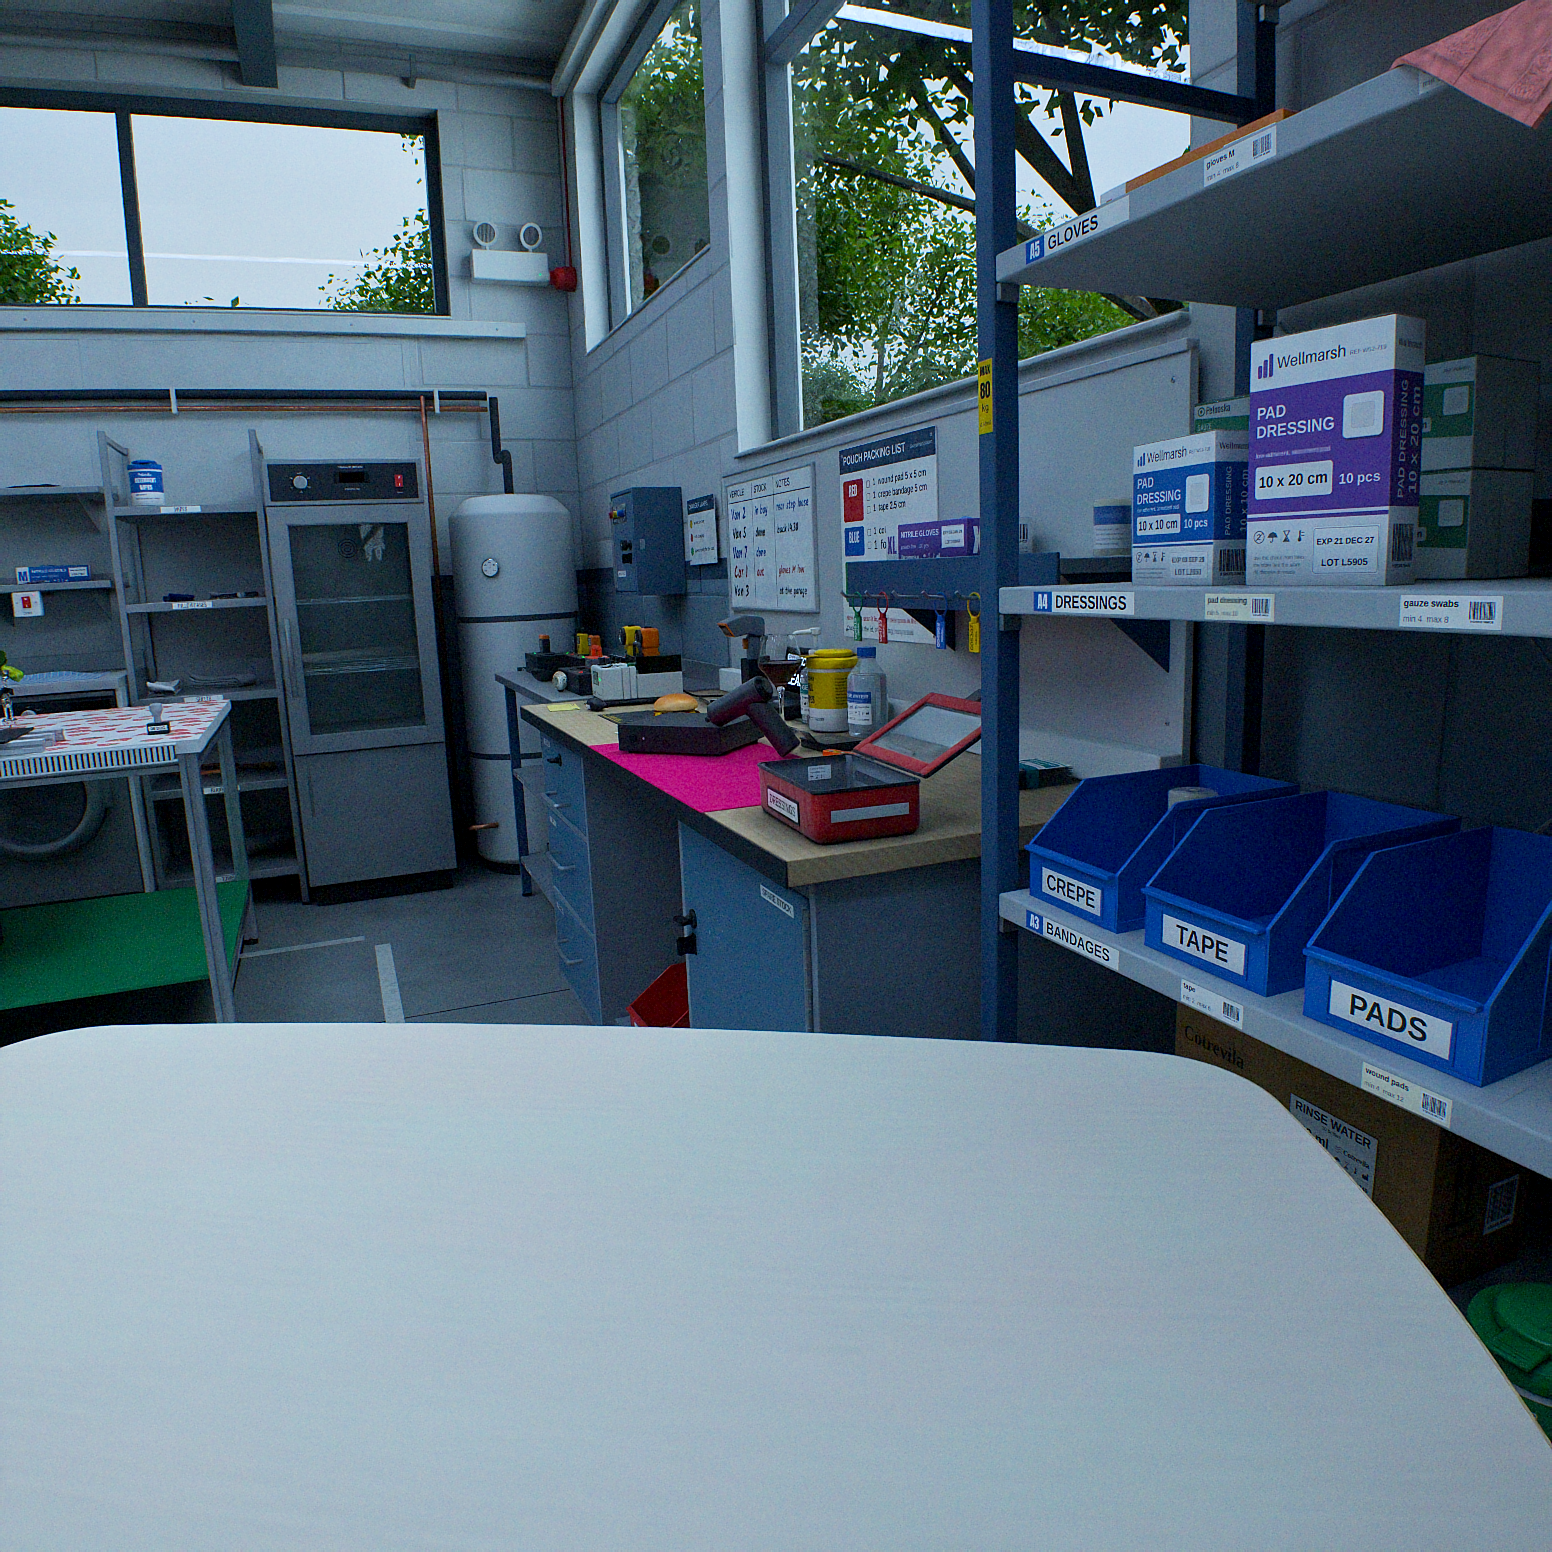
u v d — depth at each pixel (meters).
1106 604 0.983
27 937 3.030
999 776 1.180
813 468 2.414
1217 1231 0.649
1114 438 1.506
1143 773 1.218
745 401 2.922
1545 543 1.007
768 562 2.707
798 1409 0.523
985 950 1.236
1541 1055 0.741
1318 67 1.166
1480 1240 0.998
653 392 3.596
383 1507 0.468
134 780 3.707
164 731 2.678
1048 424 1.638
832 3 2.454
